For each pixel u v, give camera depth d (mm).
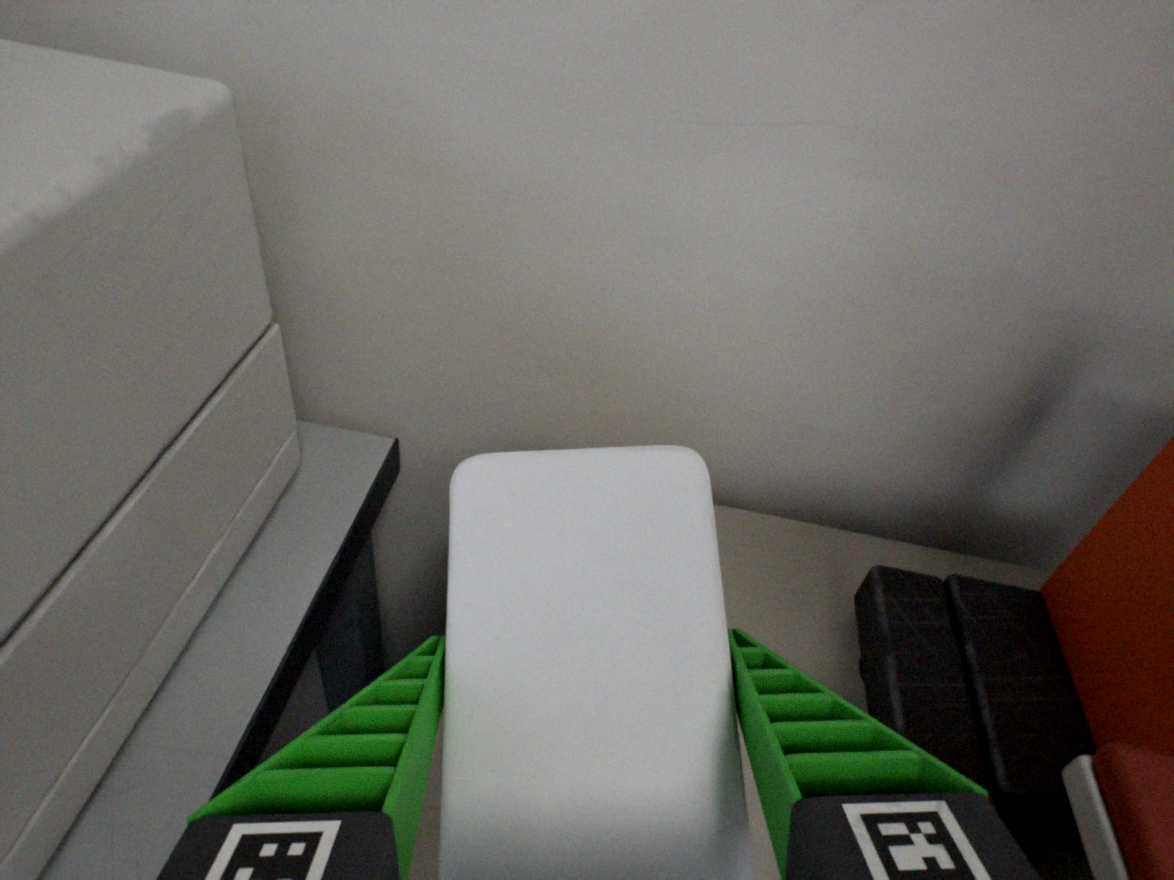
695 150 371
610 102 362
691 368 457
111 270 258
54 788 284
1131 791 206
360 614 568
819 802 133
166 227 283
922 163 360
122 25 372
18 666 252
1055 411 439
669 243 406
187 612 354
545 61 355
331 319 472
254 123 395
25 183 229
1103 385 424
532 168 389
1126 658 338
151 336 287
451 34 353
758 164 371
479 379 486
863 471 490
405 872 142
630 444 504
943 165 359
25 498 240
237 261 337
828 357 438
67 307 241
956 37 324
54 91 277
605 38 344
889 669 371
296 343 489
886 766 146
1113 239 370
